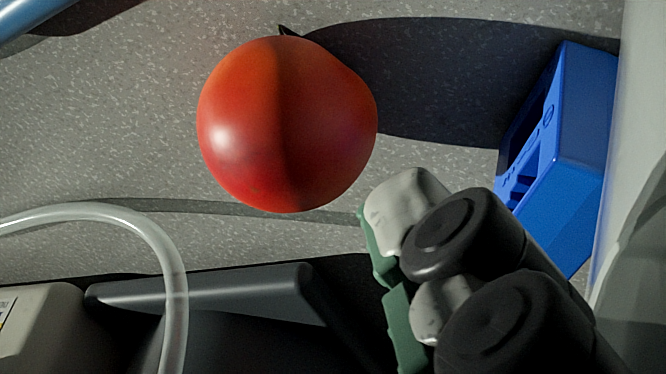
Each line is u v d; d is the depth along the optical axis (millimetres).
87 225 388
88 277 428
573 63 234
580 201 220
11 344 392
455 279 94
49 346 391
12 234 414
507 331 74
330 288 378
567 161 211
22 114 335
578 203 220
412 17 251
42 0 259
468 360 76
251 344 361
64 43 296
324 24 262
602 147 215
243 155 242
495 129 278
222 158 247
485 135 282
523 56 252
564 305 75
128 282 398
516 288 80
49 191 374
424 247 99
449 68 263
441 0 244
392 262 107
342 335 367
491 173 295
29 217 396
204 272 378
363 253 351
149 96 308
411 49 261
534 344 72
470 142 286
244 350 359
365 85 258
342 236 346
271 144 238
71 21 287
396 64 267
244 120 240
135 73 300
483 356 75
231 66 250
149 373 365
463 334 79
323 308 355
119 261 407
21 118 337
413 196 117
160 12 274
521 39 247
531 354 72
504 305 78
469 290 90
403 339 90
